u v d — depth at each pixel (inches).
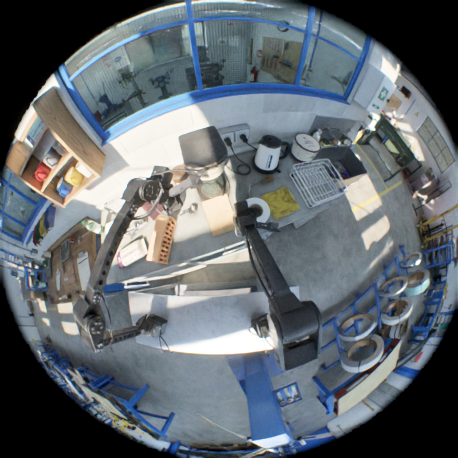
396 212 71.01
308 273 61.79
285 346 9.15
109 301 56.63
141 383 40.15
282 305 8.65
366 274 59.63
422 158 49.37
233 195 33.76
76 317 6.19
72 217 28.29
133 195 12.30
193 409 35.50
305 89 21.67
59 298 23.20
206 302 26.72
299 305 8.17
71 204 24.36
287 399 21.22
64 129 7.31
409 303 28.67
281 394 22.90
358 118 30.10
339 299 57.01
